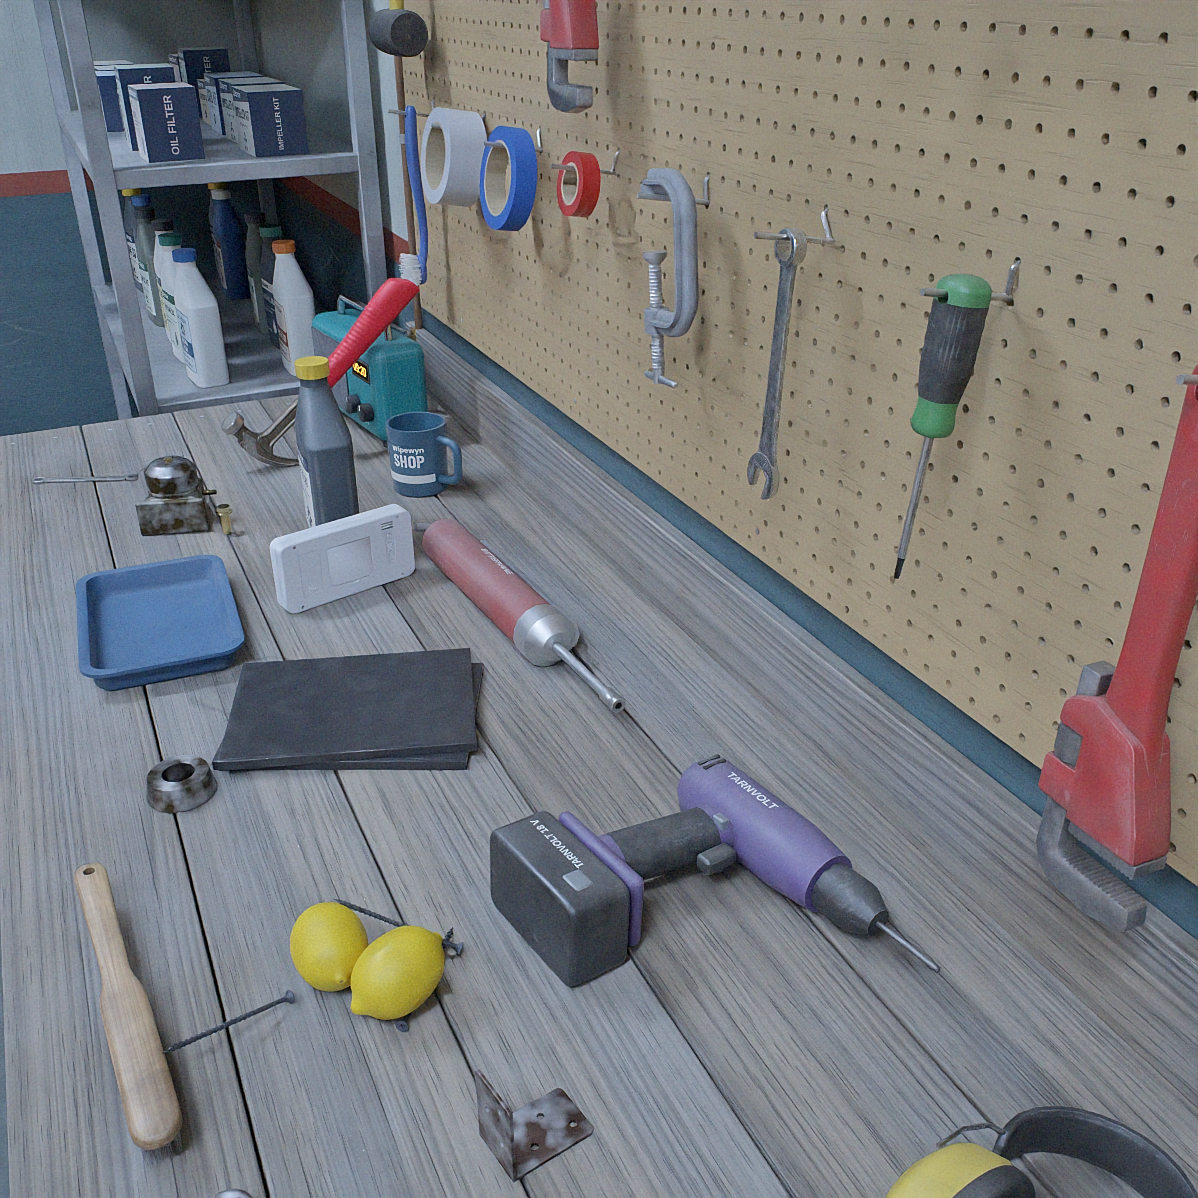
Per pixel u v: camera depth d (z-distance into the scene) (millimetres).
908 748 942
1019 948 864
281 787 1039
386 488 1633
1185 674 680
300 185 2641
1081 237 683
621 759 1073
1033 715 802
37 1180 703
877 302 863
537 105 1337
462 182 1466
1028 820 837
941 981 836
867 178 844
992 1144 721
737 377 1063
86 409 2958
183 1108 747
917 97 781
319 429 1380
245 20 2664
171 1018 811
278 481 1656
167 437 1815
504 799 1022
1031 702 802
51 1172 708
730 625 1173
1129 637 644
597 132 1215
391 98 1896
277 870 944
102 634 1271
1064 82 671
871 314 872
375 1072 771
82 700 1164
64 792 1034
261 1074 770
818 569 1007
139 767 1066
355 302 1786
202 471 1691
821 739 1060
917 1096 752
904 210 816
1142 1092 753
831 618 1041
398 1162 713
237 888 926
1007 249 737
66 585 1381
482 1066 774
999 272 747
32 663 1227
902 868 941
